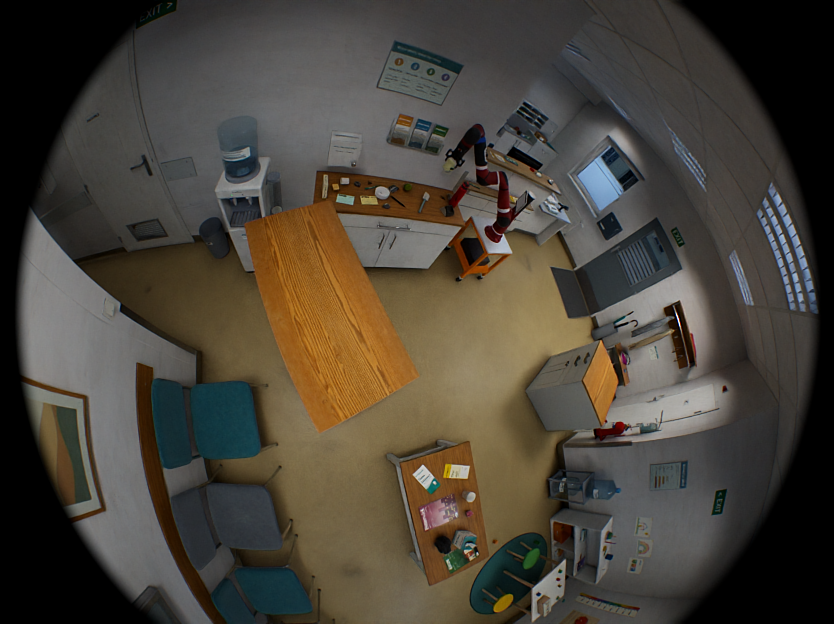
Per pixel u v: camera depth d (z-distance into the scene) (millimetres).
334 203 1407
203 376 1329
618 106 1934
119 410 389
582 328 3467
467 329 2462
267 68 649
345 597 1020
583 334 3423
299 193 1601
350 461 1589
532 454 2231
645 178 2343
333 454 1561
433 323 2324
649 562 724
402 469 1320
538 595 1048
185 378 1074
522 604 1356
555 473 2258
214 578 447
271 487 1265
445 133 1350
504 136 3448
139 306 1156
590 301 3736
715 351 1527
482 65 885
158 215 1098
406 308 2265
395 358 1022
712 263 1540
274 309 881
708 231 1479
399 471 1545
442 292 2503
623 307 3120
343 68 812
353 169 1537
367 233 1709
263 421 1437
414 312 2284
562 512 2011
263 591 579
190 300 1444
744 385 702
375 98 1044
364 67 836
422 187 1800
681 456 976
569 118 3292
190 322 1397
